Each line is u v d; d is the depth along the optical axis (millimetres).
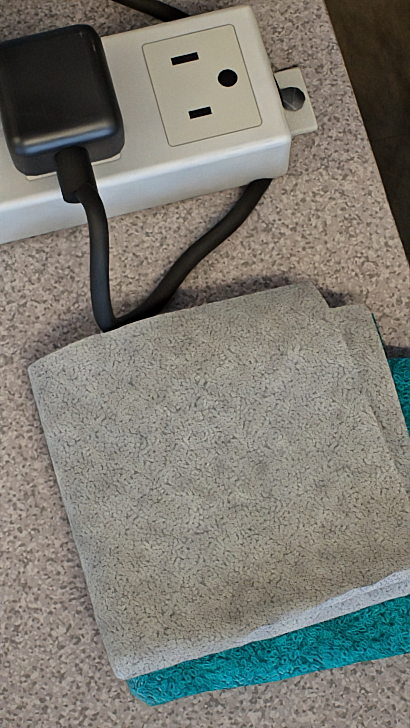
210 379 424
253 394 422
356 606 408
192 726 420
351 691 422
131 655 397
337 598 399
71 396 427
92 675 424
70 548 435
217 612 402
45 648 427
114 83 445
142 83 445
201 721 420
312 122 470
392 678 423
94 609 411
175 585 405
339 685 423
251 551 410
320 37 482
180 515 412
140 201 456
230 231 456
